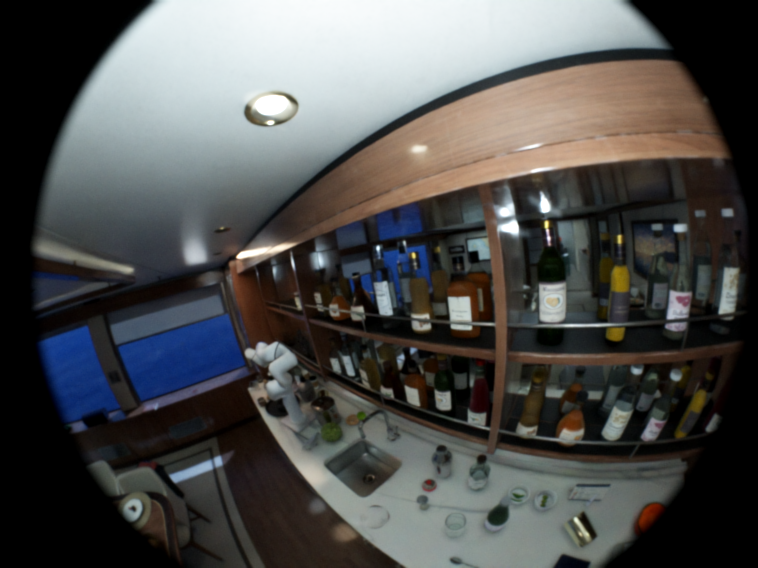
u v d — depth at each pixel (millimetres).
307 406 1313
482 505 443
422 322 657
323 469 745
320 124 281
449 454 631
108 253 301
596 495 211
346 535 727
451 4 81
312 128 287
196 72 85
